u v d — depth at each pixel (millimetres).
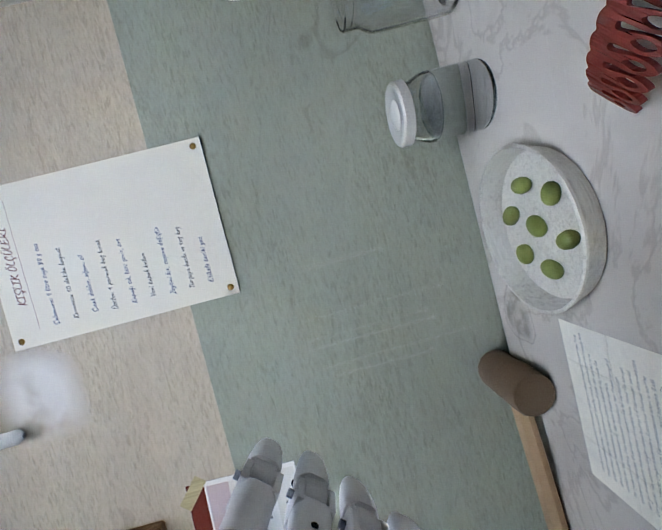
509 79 358
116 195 486
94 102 484
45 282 483
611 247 288
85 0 481
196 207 491
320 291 505
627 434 322
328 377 508
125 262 488
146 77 487
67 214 483
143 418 496
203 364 499
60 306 485
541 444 457
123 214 487
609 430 344
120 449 496
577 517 444
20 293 482
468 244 513
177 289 492
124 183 486
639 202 254
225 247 494
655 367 275
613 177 269
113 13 483
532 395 417
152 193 488
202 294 494
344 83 500
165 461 499
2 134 479
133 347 494
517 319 464
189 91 490
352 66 500
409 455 516
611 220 281
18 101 480
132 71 486
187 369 498
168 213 489
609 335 314
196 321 497
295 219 501
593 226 282
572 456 420
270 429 505
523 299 388
